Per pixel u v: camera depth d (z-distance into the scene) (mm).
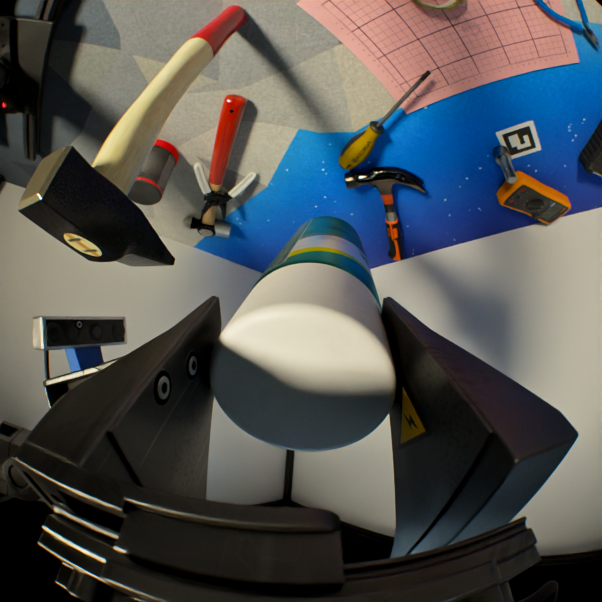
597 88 141
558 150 293
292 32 226
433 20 177
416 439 70
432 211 552
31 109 216
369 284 116
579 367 373
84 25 144
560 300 437
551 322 446
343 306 81
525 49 160
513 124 289
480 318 579
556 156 307
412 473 70
